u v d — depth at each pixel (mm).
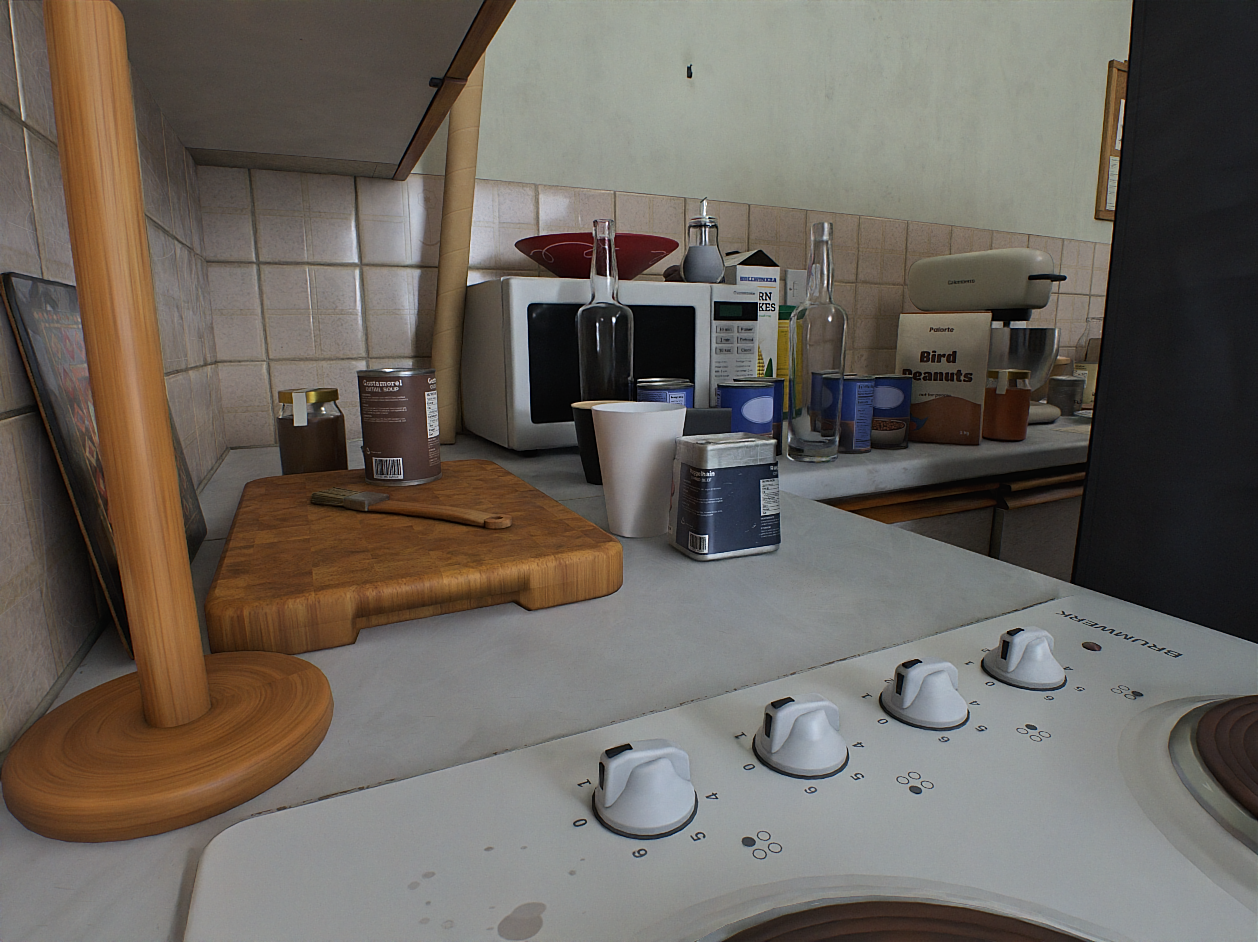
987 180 1719
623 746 237
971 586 473
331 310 1111
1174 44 621
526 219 1224
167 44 577
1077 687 319
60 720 277
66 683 340
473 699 330
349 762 279
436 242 1164
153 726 274
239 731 272
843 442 1005
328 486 646
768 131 1416
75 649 365
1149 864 209
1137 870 207
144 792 233
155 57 603
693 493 526
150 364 254
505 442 993
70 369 364
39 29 384
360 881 207
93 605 402
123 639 357
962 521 1044
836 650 379
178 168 833
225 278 1037
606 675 353
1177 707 293
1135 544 695
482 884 207
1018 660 324
